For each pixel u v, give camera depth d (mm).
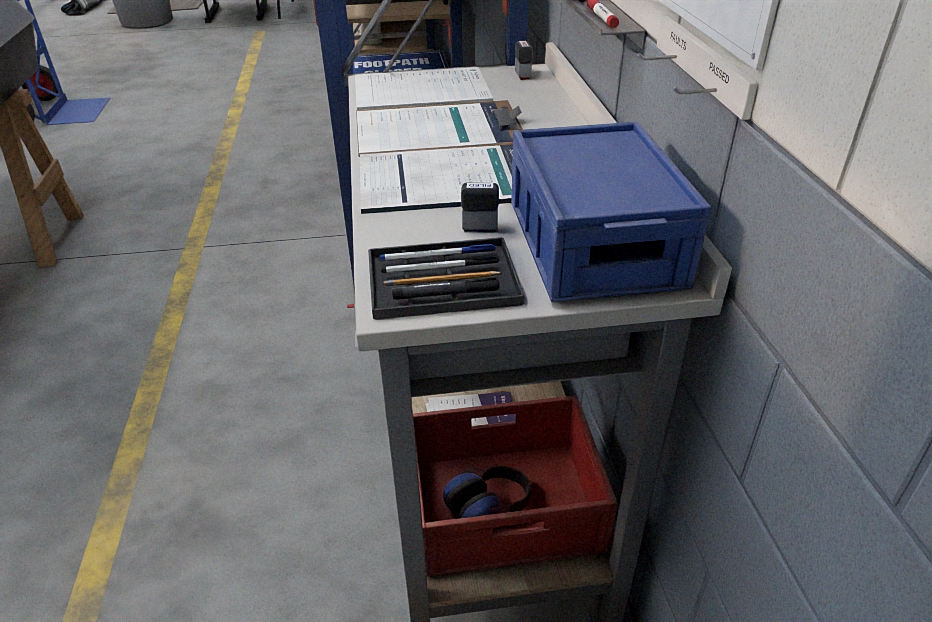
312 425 2025
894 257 650
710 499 1100
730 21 881
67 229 2922
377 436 1988
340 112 1839
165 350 2297
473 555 1397
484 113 1487
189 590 1620
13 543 1726
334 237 2842
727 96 900
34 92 3702
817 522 816
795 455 849
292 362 2242
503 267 1027
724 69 901
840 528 774
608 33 1164
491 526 1336
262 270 2660
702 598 1178
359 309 956
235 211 3022
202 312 2458
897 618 695
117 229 2916
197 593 1614
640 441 1171
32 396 2135
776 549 918
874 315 684
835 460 771
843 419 749
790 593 890
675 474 1234
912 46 602
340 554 1689
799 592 871
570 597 1436
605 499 1390
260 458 1930
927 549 645
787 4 775
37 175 3324
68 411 2083
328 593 1609
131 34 5121
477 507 1436
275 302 2498
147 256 2749
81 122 3821
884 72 638
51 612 1581
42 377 2203
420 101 1539
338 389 2141
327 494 1830
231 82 4290
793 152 790
